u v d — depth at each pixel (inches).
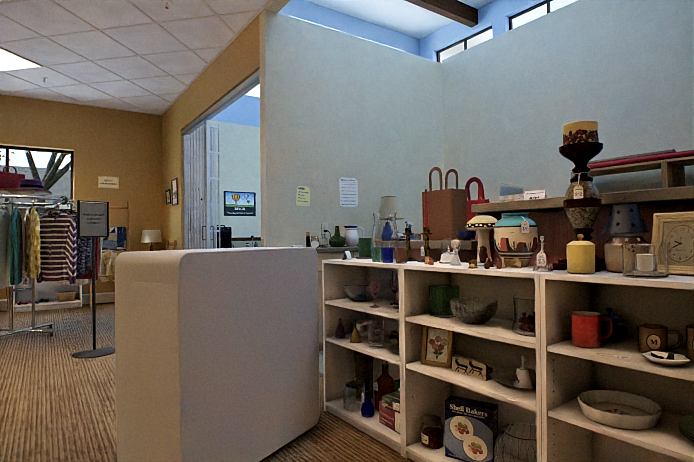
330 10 351.22
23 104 234.52
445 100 196.66
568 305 54.63
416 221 186.79
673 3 124.24
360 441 77.68
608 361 45.84
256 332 70.06
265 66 148.25
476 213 78.84
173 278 58.14
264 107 148.73
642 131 131.47
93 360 131.71
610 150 139.15
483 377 62.73
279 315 75.07
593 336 49.59
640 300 53.23
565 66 151.14
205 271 61.40
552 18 154.85
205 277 61.37
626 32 134.83
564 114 151.60
